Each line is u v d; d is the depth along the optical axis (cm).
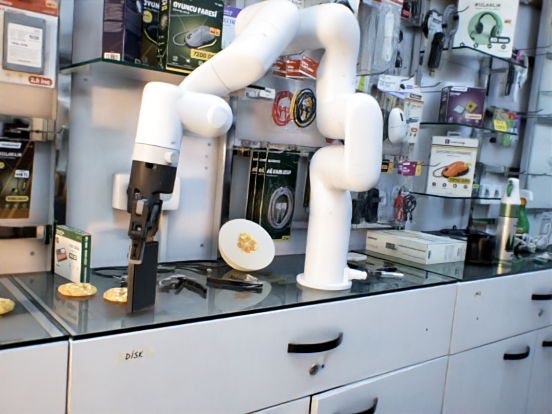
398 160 180.9
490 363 156.3
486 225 225.4
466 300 142.9
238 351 96.9
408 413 132.9
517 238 200.6
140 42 113.7
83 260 102.9
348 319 114.5
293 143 154.0
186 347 89.8
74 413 79.1
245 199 146.3
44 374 75.9
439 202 203.3
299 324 105.6
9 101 106.6
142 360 84.9
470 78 204.2
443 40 167.6
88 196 119.2
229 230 128.3
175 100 86.1
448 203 207.1
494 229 231.7
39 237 111.8
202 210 138.2
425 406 137.8
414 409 134.5
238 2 132.5
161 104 85.4
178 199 128.7
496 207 230.1
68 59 109.5
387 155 177.2
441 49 167.9
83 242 102.3
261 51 96.2
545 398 184.7
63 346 77.0
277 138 150.1
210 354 93.1
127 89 121.2
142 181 86.1
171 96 85.7
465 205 213.2
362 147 107.2
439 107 194.7
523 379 171.6
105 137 119.7
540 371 178.9
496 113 211.5
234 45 96.2
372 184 110.3
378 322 121.1
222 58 97.6
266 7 99.7
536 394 179.5
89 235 103.0
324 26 105.3
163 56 110.1
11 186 98.3
